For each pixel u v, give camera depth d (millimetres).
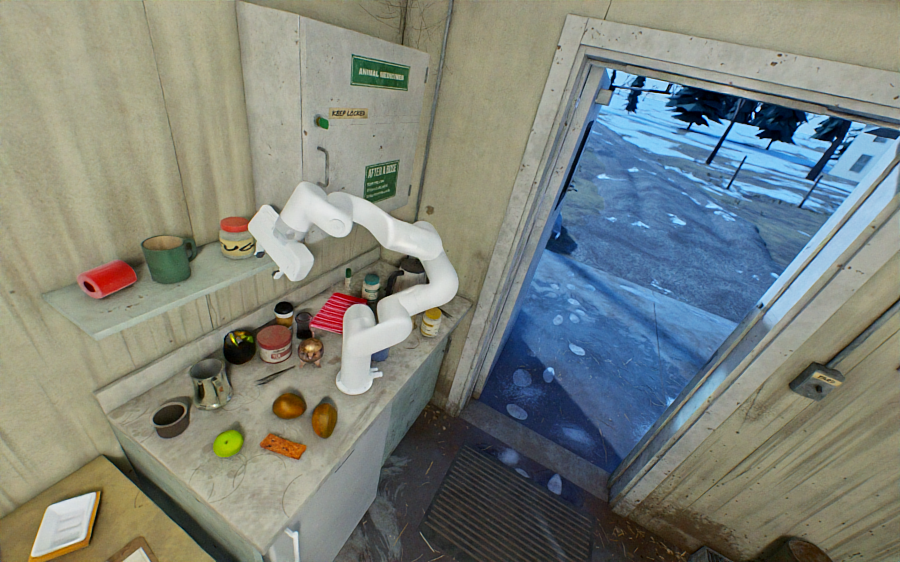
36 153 643
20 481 831
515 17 1203
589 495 1963
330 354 1270
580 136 1537
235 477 868
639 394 2760
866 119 1006
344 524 1372
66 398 847
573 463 2109
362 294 1569
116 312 726
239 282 1168
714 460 1534
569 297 3858
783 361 1244
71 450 906
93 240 770
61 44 617
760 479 1476
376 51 992
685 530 1760
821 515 1421
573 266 4594
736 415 1412
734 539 1652
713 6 980
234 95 913
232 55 870
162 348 1017
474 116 1401
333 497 1125
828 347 1180
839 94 930
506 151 1401
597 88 1367
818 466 1350
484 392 2439
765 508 1518
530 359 2839
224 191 994
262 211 867
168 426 887
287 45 810
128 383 951
